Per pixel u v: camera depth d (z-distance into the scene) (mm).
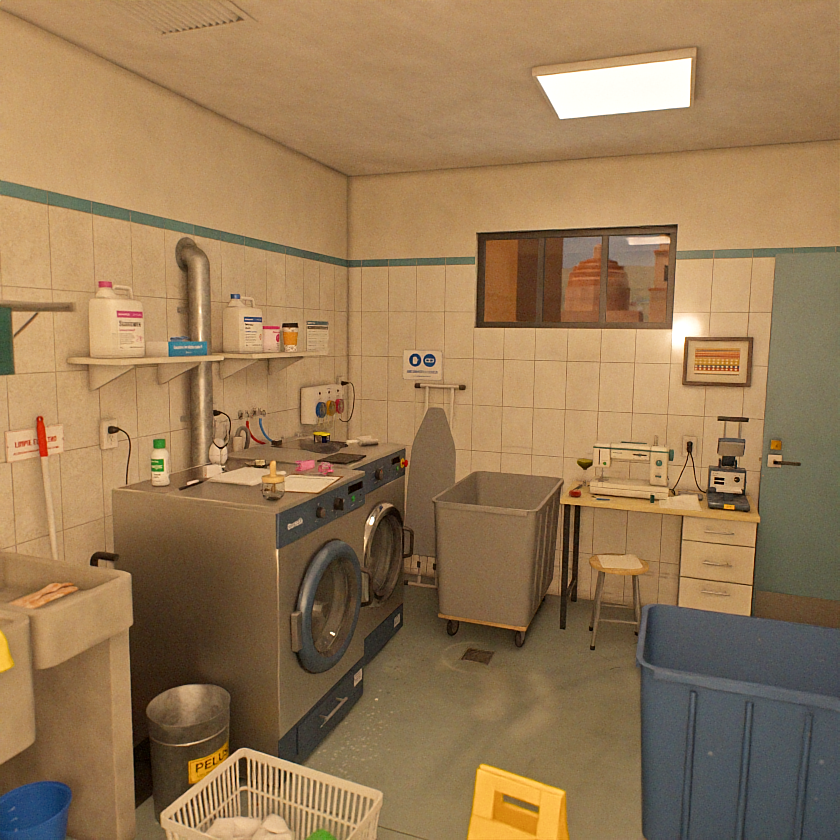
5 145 2313
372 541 3300
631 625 3981
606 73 2680
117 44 2540
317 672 2638
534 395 4349
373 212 4605
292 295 4060
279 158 3857
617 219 4068
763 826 1928
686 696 1948
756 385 3897
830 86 2872
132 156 2841
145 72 2812
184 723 2508
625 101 2996
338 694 2872
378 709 3059
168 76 2853
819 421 3626
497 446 4467
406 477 4717
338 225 4550
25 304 1978
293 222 4028
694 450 4028
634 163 4004
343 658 2908
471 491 4336
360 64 2700
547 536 3910
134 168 2855
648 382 4100
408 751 2754
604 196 4081
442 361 4541
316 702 2700
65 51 2514
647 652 2317
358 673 3063
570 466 4313
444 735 2867
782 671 2295
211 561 2482
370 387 4744
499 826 1619
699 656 2384
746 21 2292
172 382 3136
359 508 2980
